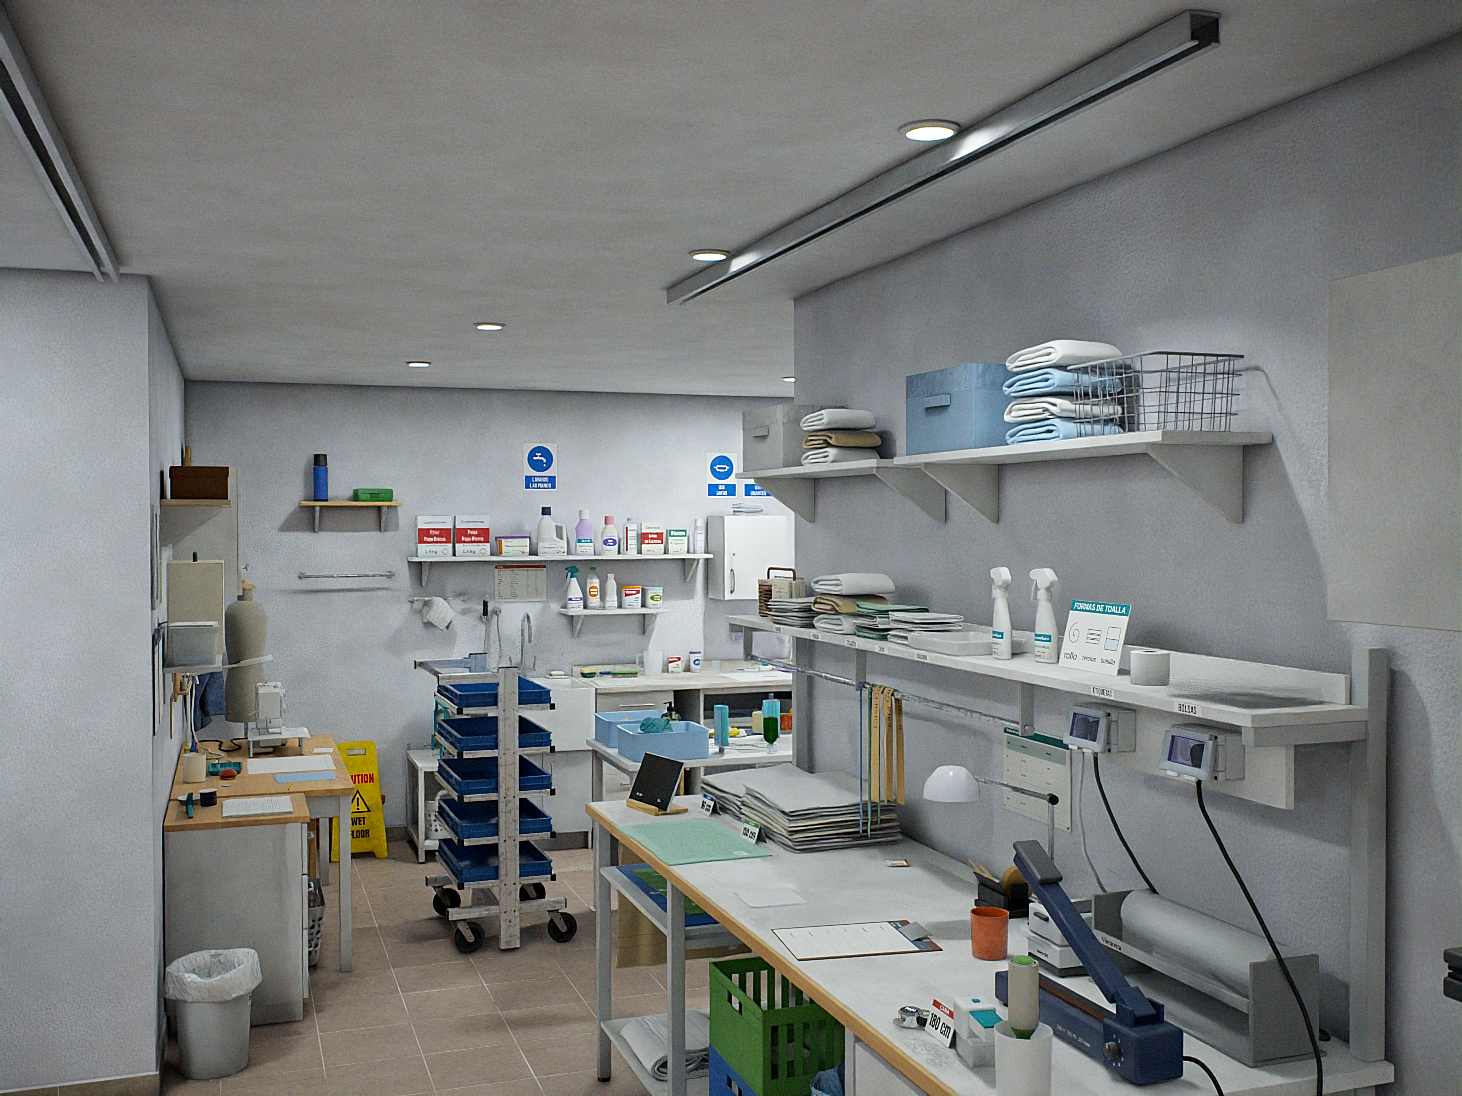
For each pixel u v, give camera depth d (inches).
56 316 167.90
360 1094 174.13
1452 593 75.00
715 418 336.45
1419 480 77.03
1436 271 75.82
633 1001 207.59
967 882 138.80
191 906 194.88
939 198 131.80
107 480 170.05
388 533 311.32
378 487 310.44
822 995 106.62
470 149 114.00
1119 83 93.28
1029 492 135.24
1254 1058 91.63
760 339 233.45
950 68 93.95
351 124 106.75
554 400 323.31
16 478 166.74
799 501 184.62
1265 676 100.41
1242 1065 92.01
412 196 130.37
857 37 87.88
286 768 237.78
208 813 201.20
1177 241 113.75
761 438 177.34
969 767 146.77
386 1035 194.13
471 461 317.18
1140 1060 88.03
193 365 269.48
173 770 229.75
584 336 229.04
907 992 106.46
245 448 301.03
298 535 304.94
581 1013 202.59
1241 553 106.85
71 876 169.42
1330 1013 98.55
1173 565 114.60
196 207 134.65
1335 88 97.35
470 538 311.24
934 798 118.13
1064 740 110.24
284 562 304.07
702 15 83.98
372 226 143.52
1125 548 120.75
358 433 308.82
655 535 326.20
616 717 258.22
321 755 250.88
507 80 96.23
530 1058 185.64
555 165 119.19
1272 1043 92.10
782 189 128.05
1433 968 90.03
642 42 88.68
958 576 148.65
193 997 177.84
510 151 114.65
